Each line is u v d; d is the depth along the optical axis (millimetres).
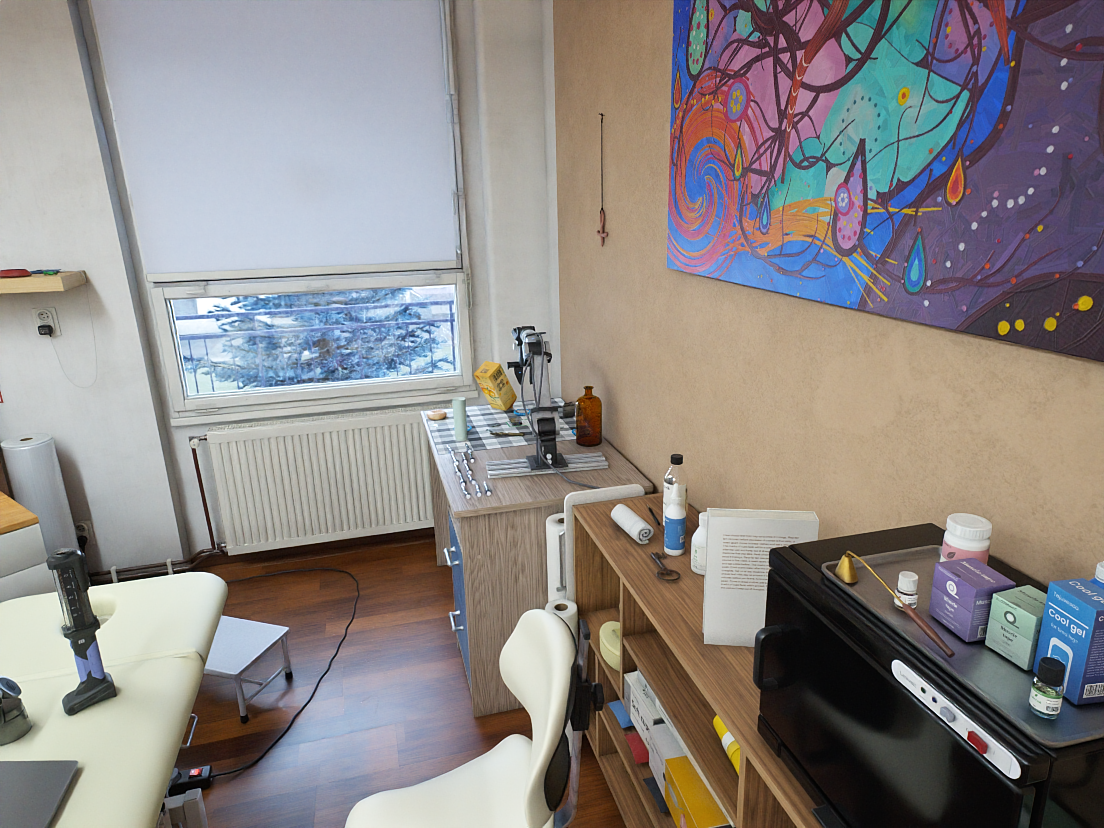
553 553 2184
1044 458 990
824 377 1435
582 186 2785
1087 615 734
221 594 2000
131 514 3197
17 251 2815
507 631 2354
